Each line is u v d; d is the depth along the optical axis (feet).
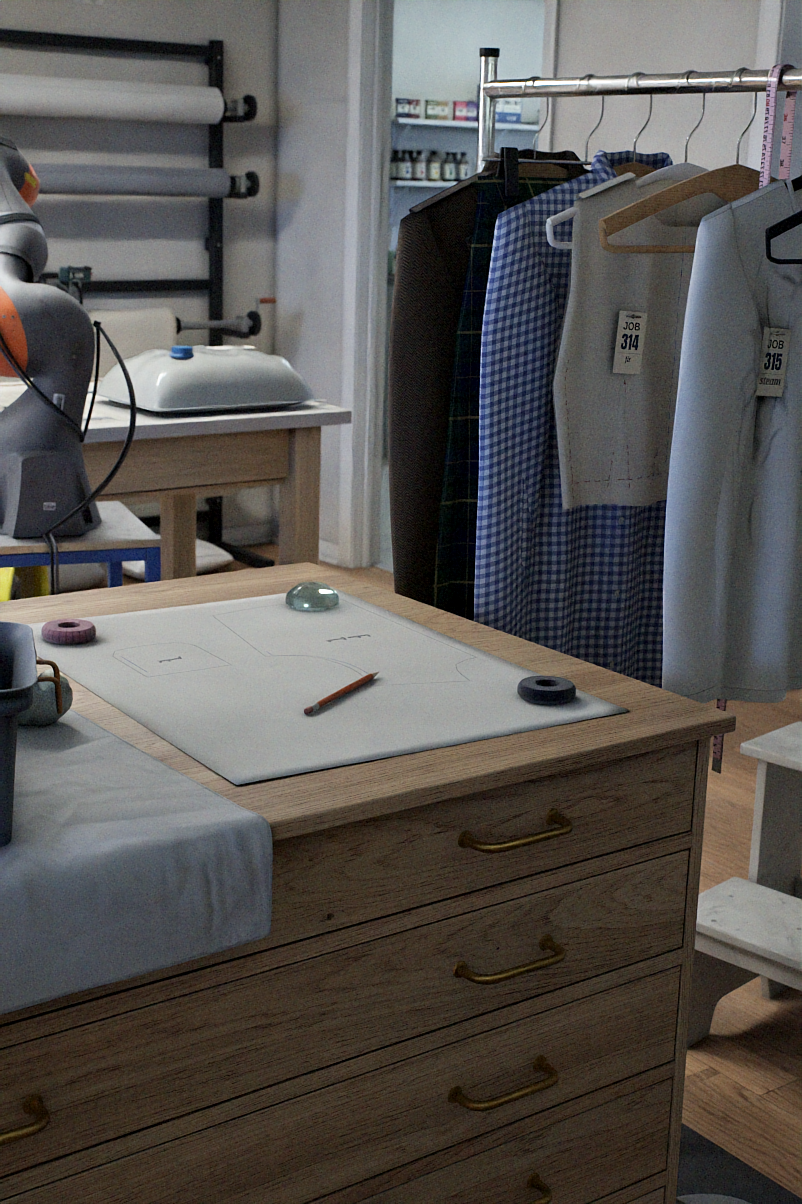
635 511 7.492
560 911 5.640
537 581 7.298
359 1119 5.304
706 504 6.205
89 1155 4.727
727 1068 9.357
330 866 5.014
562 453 6.822
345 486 20.569
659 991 6.031
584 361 6.814
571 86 7.299
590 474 6.952
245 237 20.966
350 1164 5.323
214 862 4.610
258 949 4.922
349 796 4.943
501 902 5.480
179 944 4.593
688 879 5.994
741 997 10.170
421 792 5.031
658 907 5.929
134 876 4.469
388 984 5.254
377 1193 5.430
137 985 4.700
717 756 7.071
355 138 19.544
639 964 5.935
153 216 20.176
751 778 13.887
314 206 20.445
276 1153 5.132
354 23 19.271
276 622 6.798
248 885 4.693
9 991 4.305
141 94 18.860
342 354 20.252
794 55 14.637
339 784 5.036
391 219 28.897
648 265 6.838
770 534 6.493
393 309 7.304
